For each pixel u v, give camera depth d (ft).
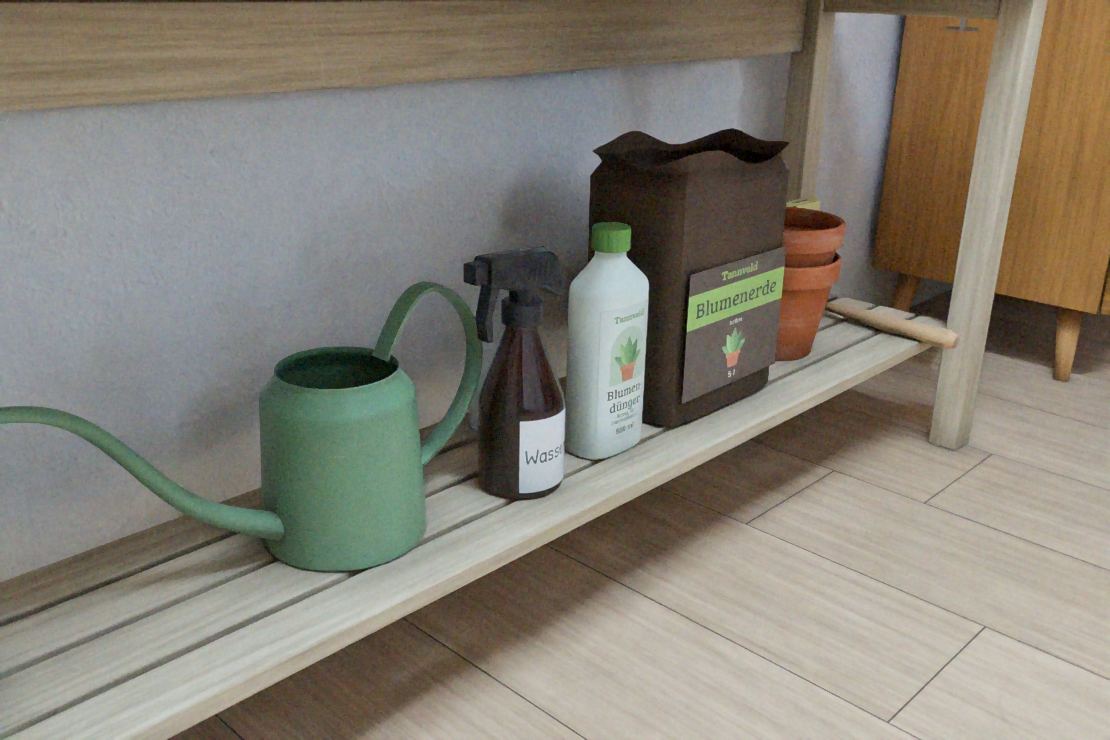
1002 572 3.594
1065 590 3.499
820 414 4.837
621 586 3.460
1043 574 3.589
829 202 5.376
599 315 3.007
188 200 2.853
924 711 2.912
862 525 3.876
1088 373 5.404
